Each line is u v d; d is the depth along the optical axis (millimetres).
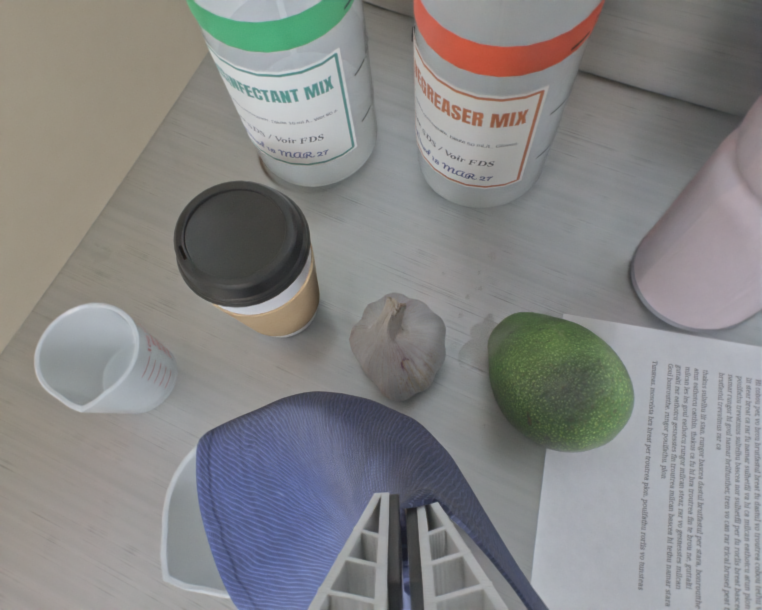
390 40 451
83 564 349
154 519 354
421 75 317
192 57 521
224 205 296
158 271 405
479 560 333
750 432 344
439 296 384
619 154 406
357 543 105
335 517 240
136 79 472
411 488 125
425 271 390
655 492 337
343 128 364
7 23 366
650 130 410
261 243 288
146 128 503
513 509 340
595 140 411
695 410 350
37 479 367
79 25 409
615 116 416
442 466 153
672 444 345
